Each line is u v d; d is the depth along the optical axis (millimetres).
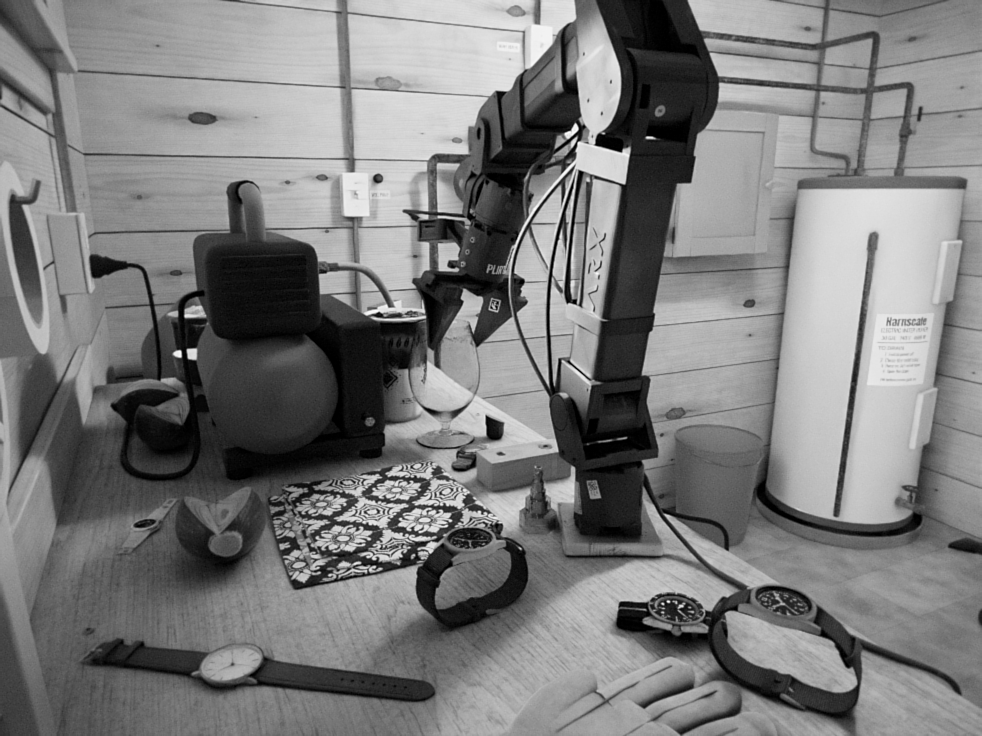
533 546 622
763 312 2735
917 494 2712
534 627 506
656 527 657
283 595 546
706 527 2440
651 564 591
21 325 381
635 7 535
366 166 1958
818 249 2352
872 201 2206
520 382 2334
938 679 1788
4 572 295
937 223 2200
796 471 2539
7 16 750
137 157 1718
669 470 2712
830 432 2420
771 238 2665
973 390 2480
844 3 2557
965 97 2400
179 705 429
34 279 447
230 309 709
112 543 627
